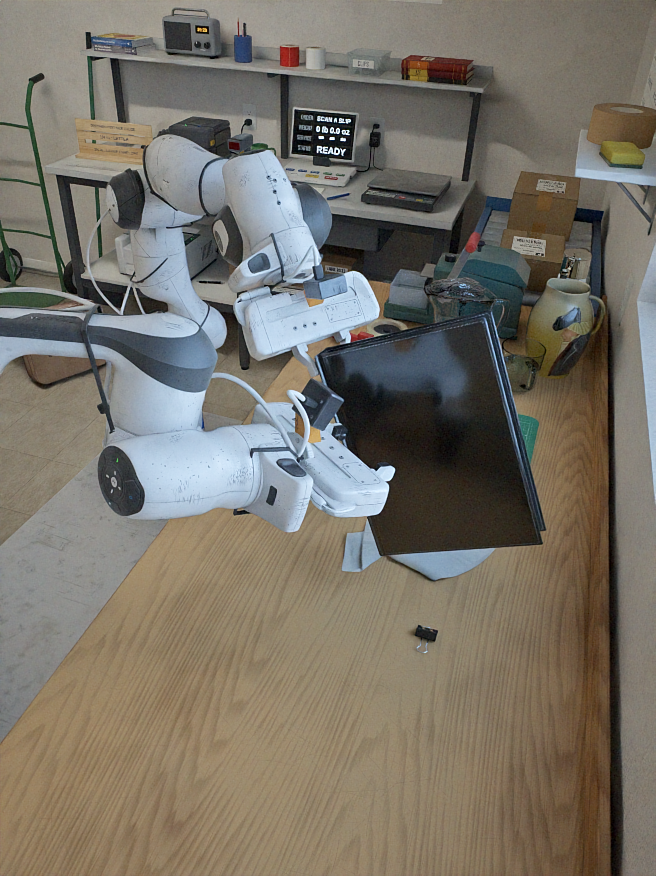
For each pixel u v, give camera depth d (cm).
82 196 396.4
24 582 141.5
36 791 88.2
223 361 355.4
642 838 73.6
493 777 91.7
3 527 253.3
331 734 95.8
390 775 91.4
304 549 124.2
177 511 67.9
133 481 64.7
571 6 278.8
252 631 109.4
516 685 103.1
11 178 380.0
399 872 82.0
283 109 329.1
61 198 327.5
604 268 242.6
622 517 119.9
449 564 122.4
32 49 358.1
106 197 131.2
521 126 307.8
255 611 112.6
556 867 83.1
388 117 322.8
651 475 105.2
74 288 406.5
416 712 99.0
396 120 322.4
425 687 102.3
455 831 86.0
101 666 103.3
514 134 310.4
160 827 85.2
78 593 139.7
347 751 93.9
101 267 356.8
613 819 85.9
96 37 321.1
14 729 94.8
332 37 311.8
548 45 288.3
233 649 106.5
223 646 106.9
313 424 75.8
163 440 67.5
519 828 86.6
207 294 335.1
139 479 64.7
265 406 75.5
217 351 363.6
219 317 158.7
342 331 98.8
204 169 115.0
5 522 255.4
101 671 102.6
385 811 87.7
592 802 84.9
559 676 104.7
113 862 81.8
